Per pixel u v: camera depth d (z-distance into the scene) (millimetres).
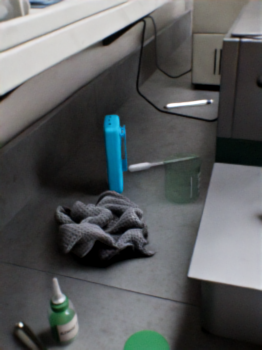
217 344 416
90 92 852
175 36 1533
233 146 614
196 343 418
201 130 889
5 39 190
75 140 812
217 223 437
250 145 604
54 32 233
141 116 978
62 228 518
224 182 511
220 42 1042
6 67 193
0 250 562
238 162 625
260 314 384
